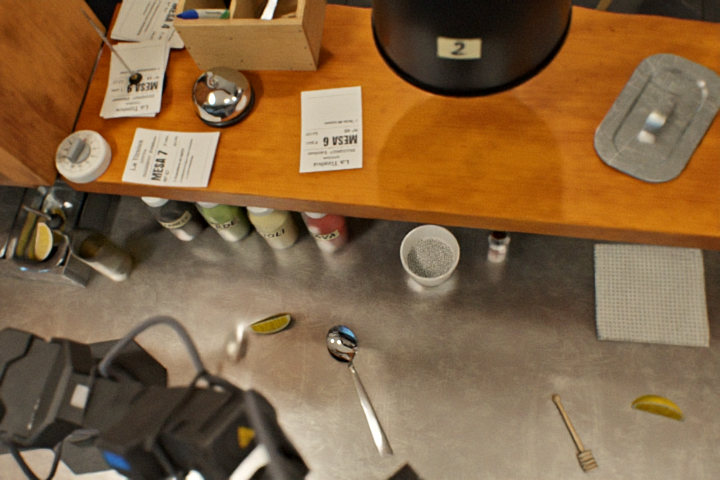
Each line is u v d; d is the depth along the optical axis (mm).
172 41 938
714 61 804
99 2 993
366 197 812
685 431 895
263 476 422
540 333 970
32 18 815
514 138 809
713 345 928
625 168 767
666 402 892
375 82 868
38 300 1117
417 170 814
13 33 786
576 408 927
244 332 1043
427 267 1020
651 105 795
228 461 415
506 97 831
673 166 759
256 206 874
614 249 989
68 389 586
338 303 1033
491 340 977
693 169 761
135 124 904
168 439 436
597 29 844
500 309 991
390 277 1035
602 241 1003
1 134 784
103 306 1094
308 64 877
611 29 841
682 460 884
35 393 620
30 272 1068
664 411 898
